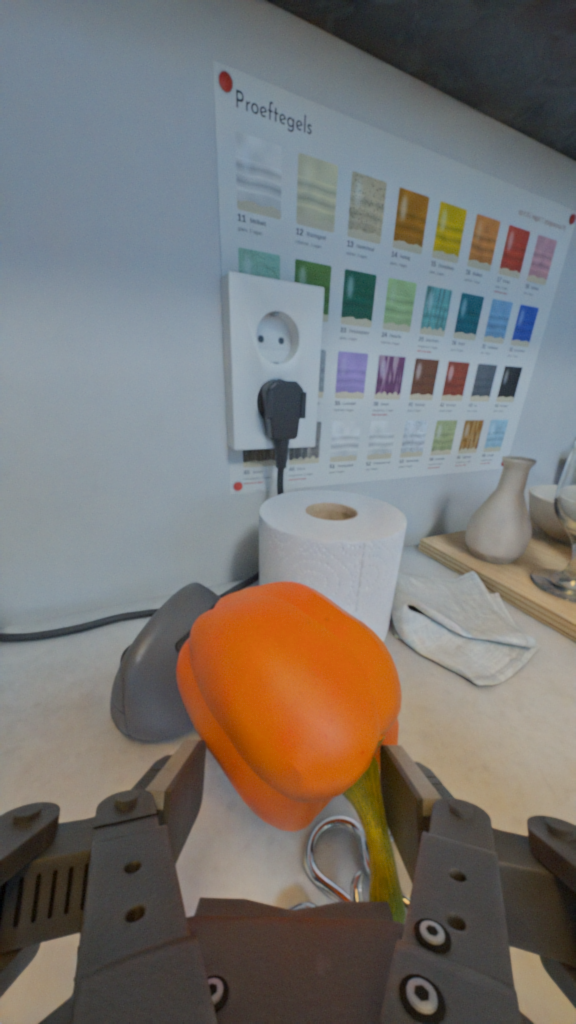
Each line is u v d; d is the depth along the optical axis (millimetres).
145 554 331
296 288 277
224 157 246
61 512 287
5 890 65
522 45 247
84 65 204
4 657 257
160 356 276
